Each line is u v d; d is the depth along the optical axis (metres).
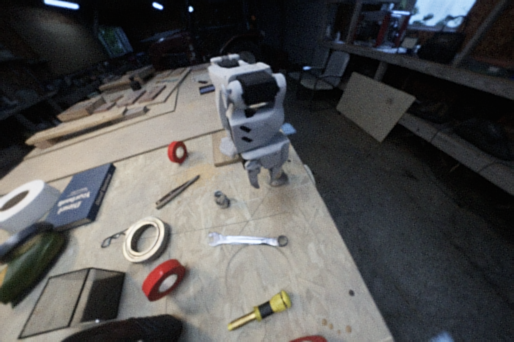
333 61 2.190
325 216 0.308
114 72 3.661
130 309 0.212
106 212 0.346
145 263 0.263
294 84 3.462
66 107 2.499
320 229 0.290
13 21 1.907
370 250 1.033
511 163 0.914
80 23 3.285
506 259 0.841
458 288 0.787
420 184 1.372
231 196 0.360
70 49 2.892
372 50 1.649
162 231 0.284
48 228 0.268
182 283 0.240
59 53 2.622
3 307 0.208
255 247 0.279
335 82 2.224
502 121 1.260
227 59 0.240
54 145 0.589
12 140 1.717
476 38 0.858
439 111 1.286
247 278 0.243
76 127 0.580
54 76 2.483
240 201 0.350
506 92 0.802
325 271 0.239
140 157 0.491
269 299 0.219
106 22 4.368
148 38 6.218
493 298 0.722
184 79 1.104
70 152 0.548
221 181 0.392
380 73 1.698
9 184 0.439
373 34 1.639
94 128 0.659
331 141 1.930
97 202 0.354
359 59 2.757
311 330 0.187
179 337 0.189
